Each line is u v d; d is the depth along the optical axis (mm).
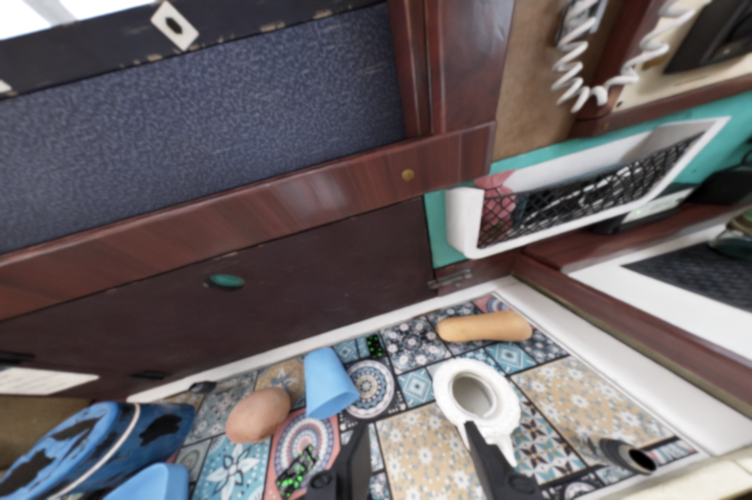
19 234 174
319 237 206
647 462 133
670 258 301
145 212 187
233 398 313
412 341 323
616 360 236
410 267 286
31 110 127
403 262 274
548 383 234
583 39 149
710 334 213
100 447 211
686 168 292
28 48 112
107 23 112
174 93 137
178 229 158
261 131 164
